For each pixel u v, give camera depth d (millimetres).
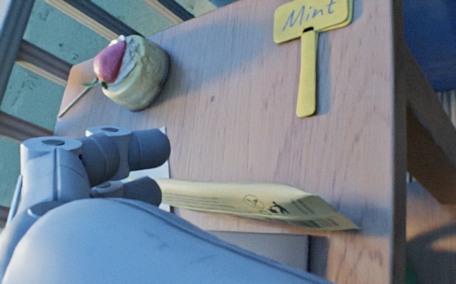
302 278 63
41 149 159
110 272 69
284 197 213
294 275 64
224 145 333
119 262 70
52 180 124
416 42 780
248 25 359
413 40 775
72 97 570
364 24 274
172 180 279
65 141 175
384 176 232
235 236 289
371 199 233
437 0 650
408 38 772
